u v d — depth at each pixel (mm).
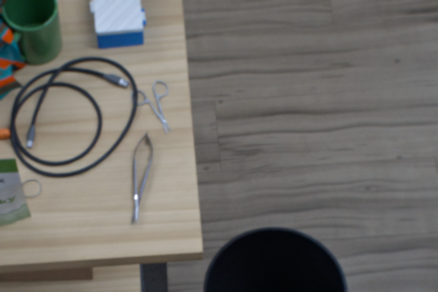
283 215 2626
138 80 1727
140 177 1664
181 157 1674
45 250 1623
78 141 1689
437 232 2599
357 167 2668
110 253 1618
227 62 2789
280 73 2772
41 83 1730
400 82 2752
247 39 2812
